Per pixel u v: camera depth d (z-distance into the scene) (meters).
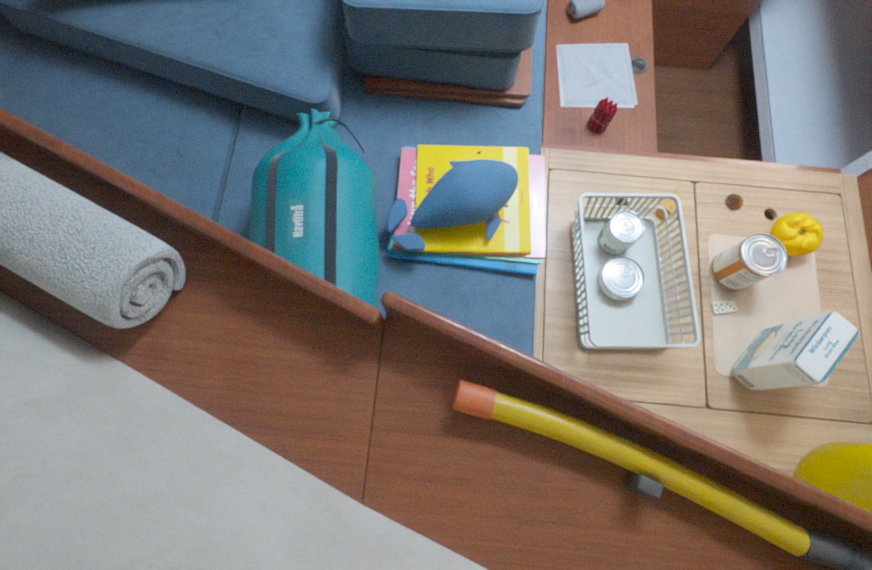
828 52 1.597
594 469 0.433
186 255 0.484
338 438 0.438
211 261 0.482
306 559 0.323
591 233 1.067
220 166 0.999
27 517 0.252
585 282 0.929
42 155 0.512
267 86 0.929
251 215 0.807
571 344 1.004
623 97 1.327
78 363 0.414
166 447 0.363
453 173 0.838
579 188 1.101
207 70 0.941
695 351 1.003
